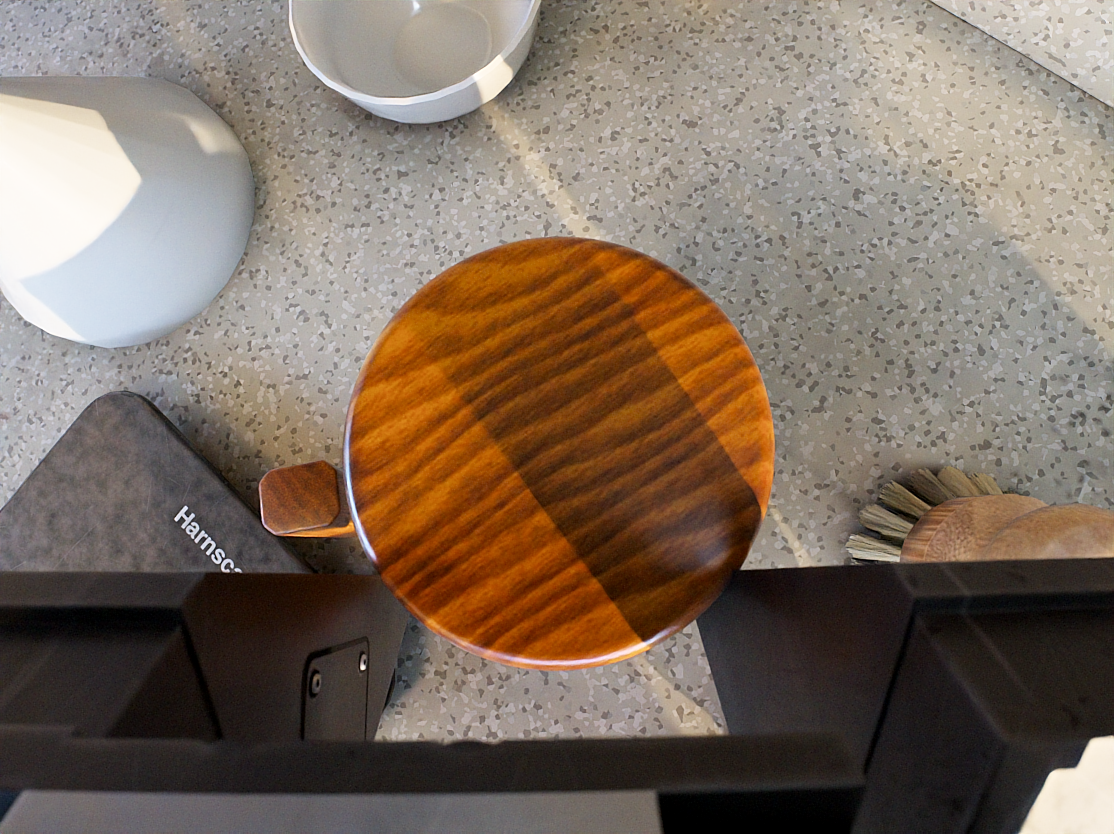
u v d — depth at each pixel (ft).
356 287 0.884
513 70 0.810
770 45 0.863
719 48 0.871
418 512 0.419
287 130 0.934
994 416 0.759
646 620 0.392
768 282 0.816
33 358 0.932
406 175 0.899
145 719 0.173
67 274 0.794
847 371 0.788
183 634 0.193
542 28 0.908
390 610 0.442
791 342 0.801
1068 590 0.195
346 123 0.924
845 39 0.851
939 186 0.807
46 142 0.718
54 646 0.183
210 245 0.858
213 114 0.895
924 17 0.843
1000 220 0.792
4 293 0.883
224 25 0.977
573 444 0.413
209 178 0.851
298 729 0.277
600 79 0.885
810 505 0.771
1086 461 0.738
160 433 0.823
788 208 0.827
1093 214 0.779
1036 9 0.755
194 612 0.197
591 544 0.403
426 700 0.791
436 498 0.419
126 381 0.906
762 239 0.825
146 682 0.174
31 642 0.184
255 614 0.239
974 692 0.169
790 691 0.297
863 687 0.226
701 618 0.475
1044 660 0.178
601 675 0.771
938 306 0.786
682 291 0.419
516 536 0.409
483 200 0.880
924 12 0.844
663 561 0.396
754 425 0.401
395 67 0.909
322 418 0.862
